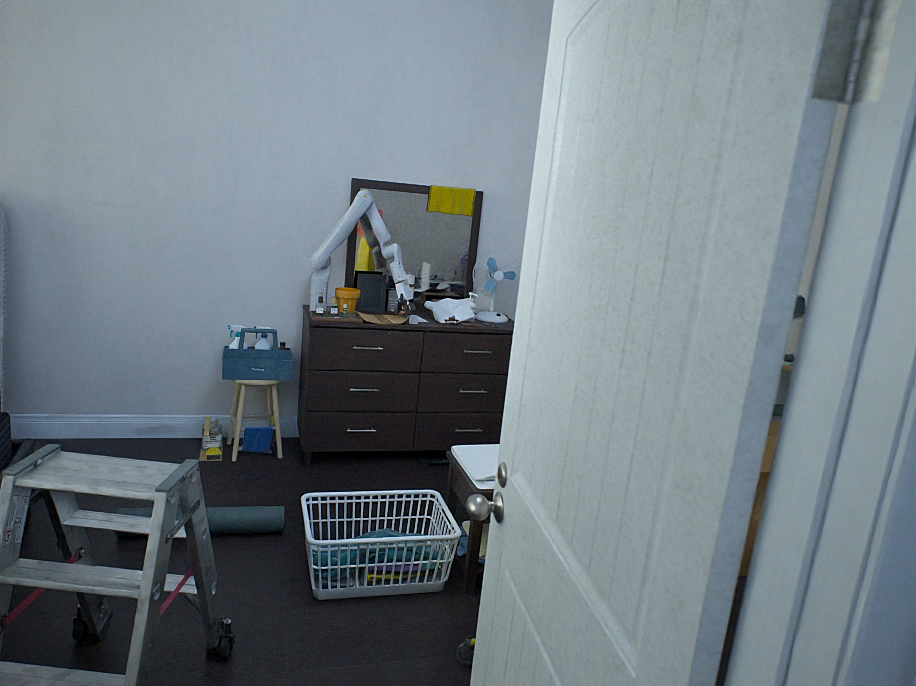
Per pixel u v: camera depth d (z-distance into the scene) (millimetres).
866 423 614
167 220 3796
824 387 645
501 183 4257
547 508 1251
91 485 1806
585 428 1103
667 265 878
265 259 3985
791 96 656
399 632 2552
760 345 689
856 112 635
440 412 3999
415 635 2544
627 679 908
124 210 3727
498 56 4070
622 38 1049
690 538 782
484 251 4330
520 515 1382
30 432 3849
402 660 2406
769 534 720
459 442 4062
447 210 4136
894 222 594
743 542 741
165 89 3644
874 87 618
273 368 3788
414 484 3790
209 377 4056
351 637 2497
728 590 752
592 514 1059
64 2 3435
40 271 3687
